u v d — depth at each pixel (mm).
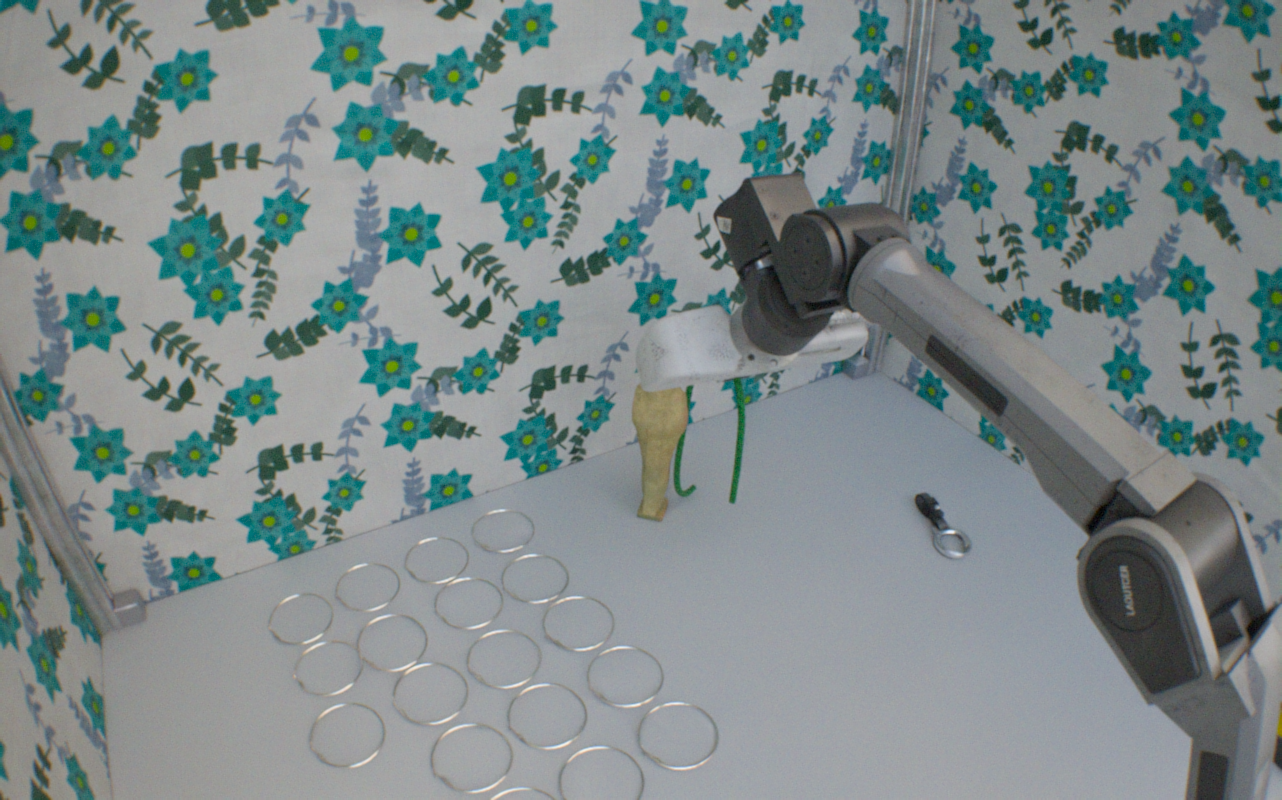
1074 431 320
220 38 485
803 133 844
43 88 419
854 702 629
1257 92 498
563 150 703
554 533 815
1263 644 245
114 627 648
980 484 889
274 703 606
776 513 847
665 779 568
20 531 507
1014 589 738
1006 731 590
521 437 856
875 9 800
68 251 495
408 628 695
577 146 708
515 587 746
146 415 603
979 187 857
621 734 605
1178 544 264
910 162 930
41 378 527
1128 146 657
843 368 1105
